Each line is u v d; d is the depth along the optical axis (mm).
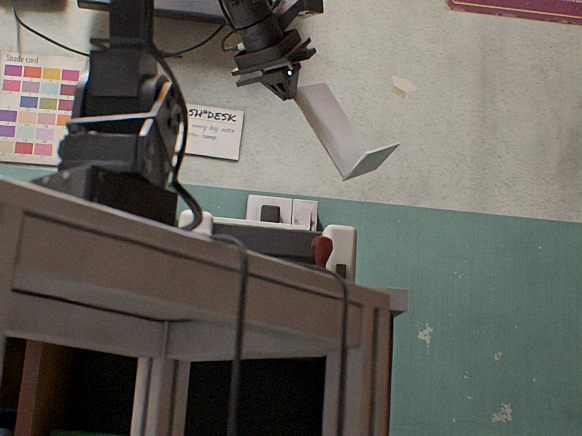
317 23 2018
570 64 2066
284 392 1826
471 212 1958
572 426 1877
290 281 798
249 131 1943
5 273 605
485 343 1896
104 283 662
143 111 880
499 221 1960
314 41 2007
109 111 885
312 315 815
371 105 1988
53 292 916
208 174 1911
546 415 1876
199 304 724
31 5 1951
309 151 1948
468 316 1905
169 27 1976
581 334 1924
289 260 1602
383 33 2030
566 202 1988
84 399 1779
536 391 1885
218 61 1971
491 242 1948
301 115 1964
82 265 651
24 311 914
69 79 1920
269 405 1817
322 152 1950
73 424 1701
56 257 636
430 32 2044
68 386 1563
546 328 1918
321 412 1703
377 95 1995
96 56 893
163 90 890
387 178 1954
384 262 1911
